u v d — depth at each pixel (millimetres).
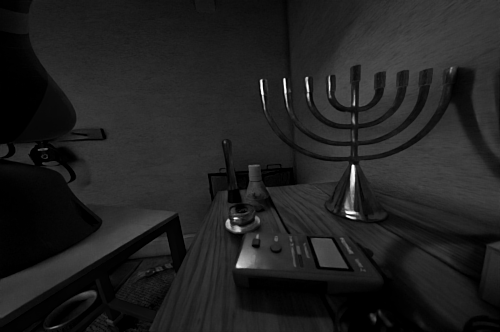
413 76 300
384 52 351
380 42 358
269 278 132
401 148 261
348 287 124
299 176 983
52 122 295
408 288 133
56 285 204
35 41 777
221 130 948
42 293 193
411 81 305
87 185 918
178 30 835
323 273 130
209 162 973
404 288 133
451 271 147
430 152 288
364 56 405
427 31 272
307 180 866
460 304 118
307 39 685
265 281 133
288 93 247
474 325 100
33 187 267
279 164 942
